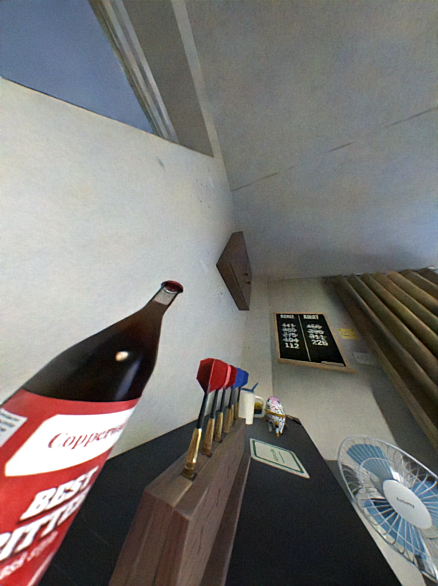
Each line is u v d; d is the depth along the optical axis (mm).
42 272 135
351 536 132
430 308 802
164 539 68
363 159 702
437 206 808
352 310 953
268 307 1216
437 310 773
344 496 184
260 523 127
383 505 361
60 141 154
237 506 130
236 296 781
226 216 797
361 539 131
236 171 833
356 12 438
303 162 749
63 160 155
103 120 198
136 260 233
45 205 140
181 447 218
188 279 379
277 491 169
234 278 643
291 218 1010
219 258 627
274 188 872
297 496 167
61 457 56
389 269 1238
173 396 294
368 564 112
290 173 797
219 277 616
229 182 887
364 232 1004
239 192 925
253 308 1219
